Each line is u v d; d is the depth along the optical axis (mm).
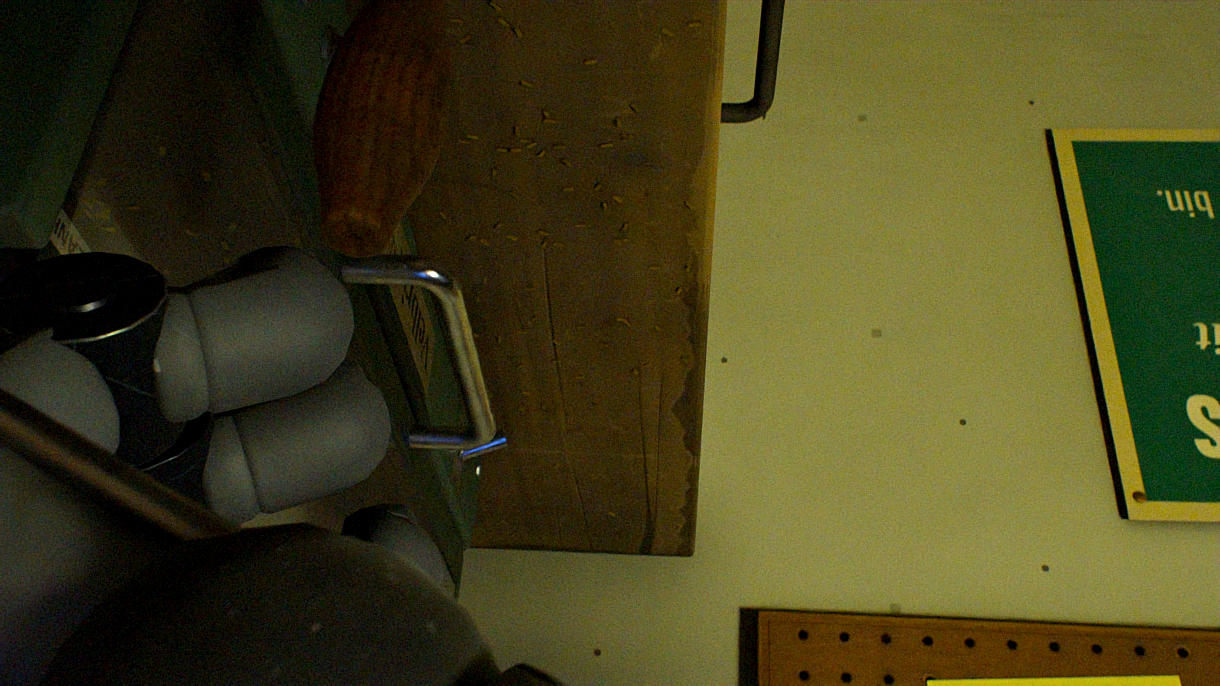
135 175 372
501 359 569
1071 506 797
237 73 305
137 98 342
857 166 957
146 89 338
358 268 388
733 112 582
